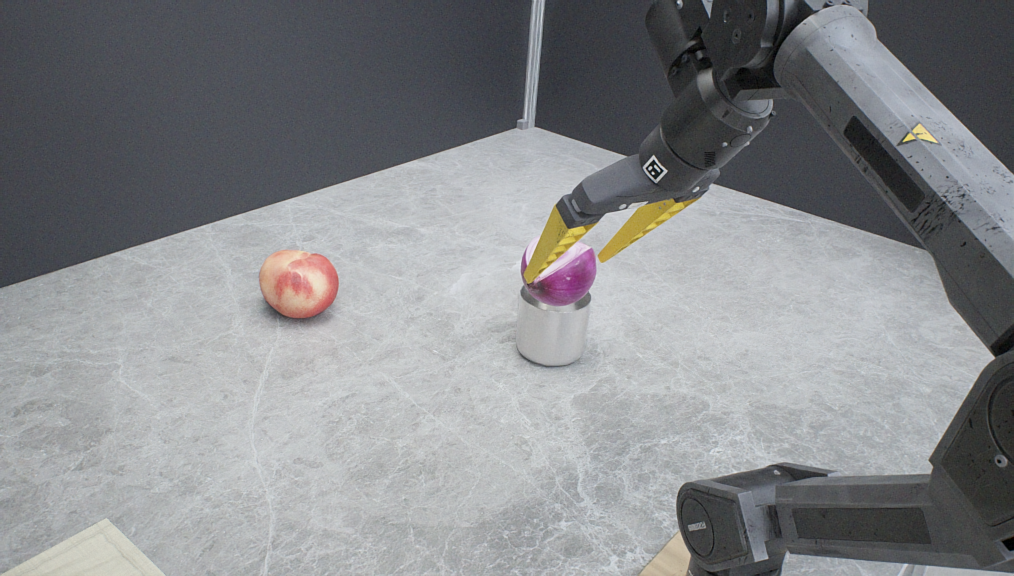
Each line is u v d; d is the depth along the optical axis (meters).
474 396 0.914
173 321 1.009
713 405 0.930
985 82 1.203
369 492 0.775
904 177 0.401
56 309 1.016
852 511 0.462
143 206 1.157
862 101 0.423
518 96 1.716
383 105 1.432
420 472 0.803
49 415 0.844
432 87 1.510
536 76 1.708
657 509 0.781
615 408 0.912
